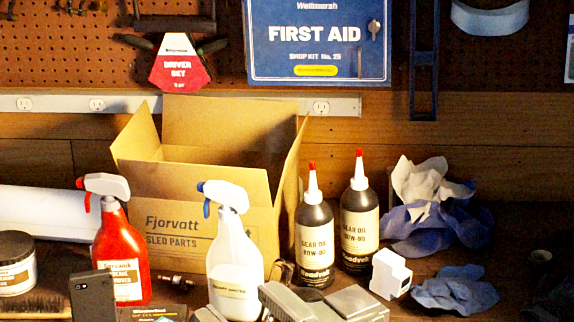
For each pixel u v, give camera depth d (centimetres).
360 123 252.8
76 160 264.2
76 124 259.7
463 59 243.4
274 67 237.8
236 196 212.1
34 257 234.8
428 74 245.7
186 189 227.5
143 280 225.7
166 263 238.5
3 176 268.1
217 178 223.3
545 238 245.4
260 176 220.4
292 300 196.0
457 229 236.3
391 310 225.3
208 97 247.5
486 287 230.4
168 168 224.0
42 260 244.7
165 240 235.8
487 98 247.2
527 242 244.2
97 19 247.0
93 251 222.9
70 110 254.9
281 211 233.2
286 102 244.0
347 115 249.0
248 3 231.8
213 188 213.0
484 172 255.6
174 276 233.9
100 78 253.6
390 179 251.3
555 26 238.0
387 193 260.5
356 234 230.5
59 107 254.8
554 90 244.7
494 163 254.3
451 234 246.3
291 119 244.3
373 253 233.7
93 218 242.6
